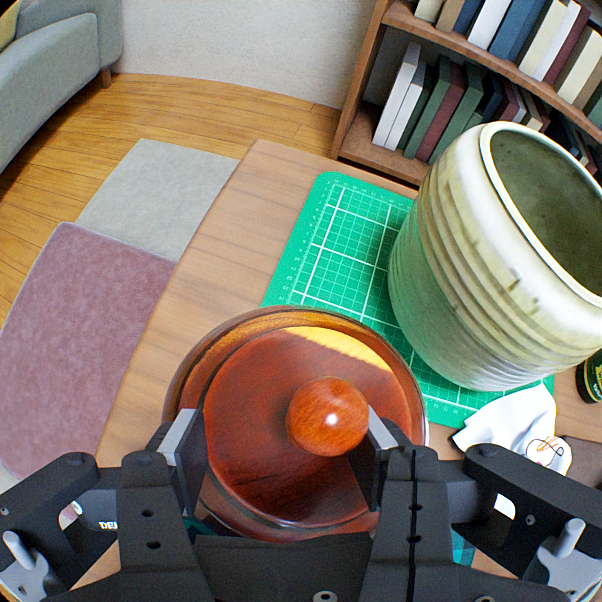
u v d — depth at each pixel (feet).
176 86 3.157
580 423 1.004
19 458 1.344
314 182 1.198
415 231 0.758
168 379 0.865
